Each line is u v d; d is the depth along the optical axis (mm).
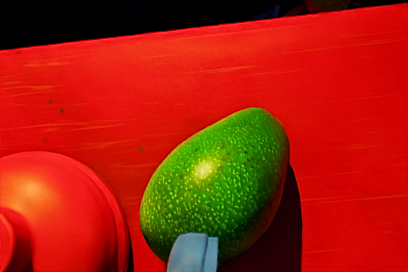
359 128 270
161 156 274
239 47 285
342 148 268
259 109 247
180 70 284
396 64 277
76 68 288
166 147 275
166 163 225
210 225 207
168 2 912
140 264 262
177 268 143
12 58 294
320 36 283
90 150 277
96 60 289
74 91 285
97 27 910
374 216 260
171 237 210
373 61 278
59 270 222
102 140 278
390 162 265
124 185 271
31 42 911
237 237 212
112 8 916
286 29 287
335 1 529
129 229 266
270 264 258
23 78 289
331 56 280
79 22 914
